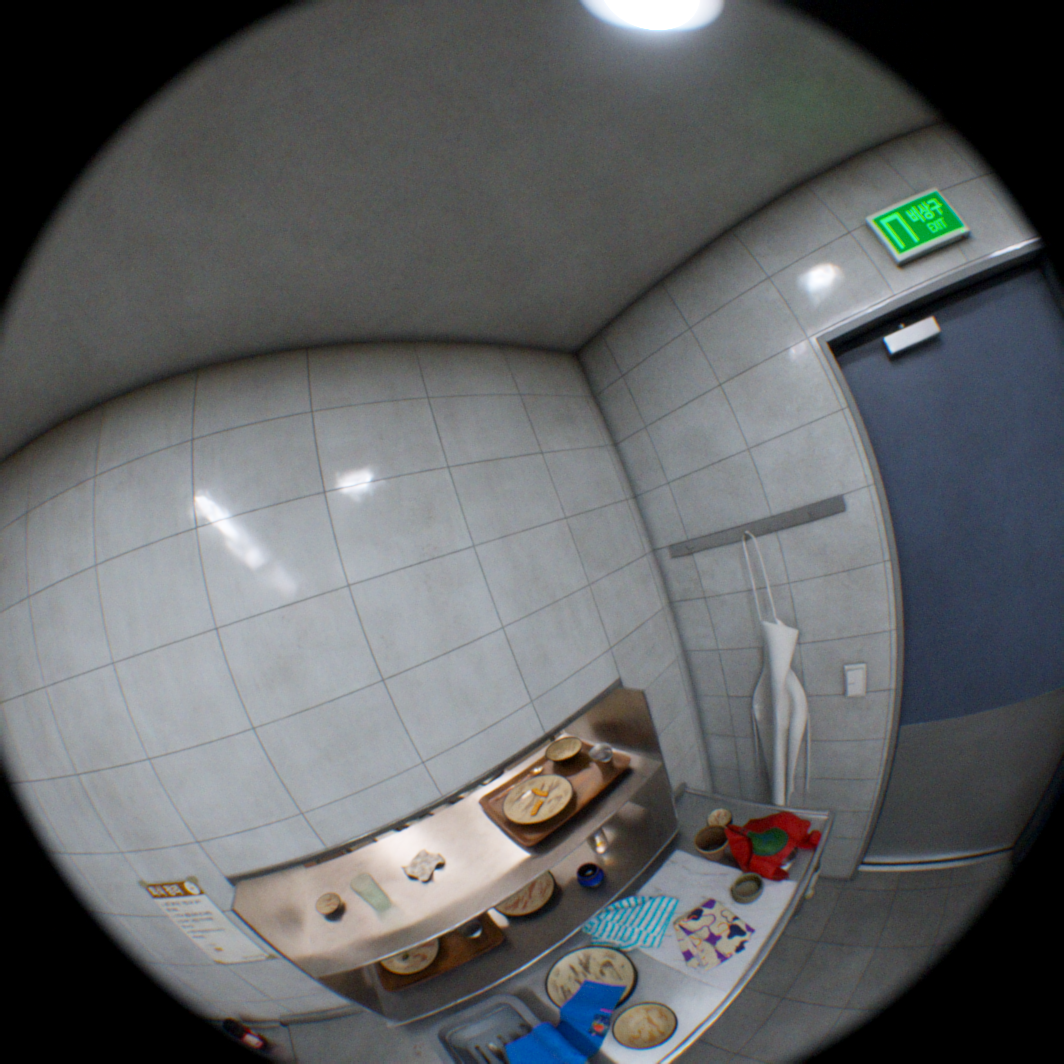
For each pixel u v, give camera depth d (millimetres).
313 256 391
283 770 414
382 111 169
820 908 426
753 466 798
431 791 565
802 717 729
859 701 605
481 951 424
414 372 780
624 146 330
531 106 228
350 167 249
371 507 655
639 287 840
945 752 338
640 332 943
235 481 489
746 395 754
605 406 1148
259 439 530
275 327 499
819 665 720
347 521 619
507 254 599
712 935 333
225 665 409
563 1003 233
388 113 177
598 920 515
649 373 972
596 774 870
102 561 259
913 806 382
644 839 774
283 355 579
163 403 382
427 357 811
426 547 707
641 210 519
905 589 540
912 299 284
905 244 211
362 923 359
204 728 342
